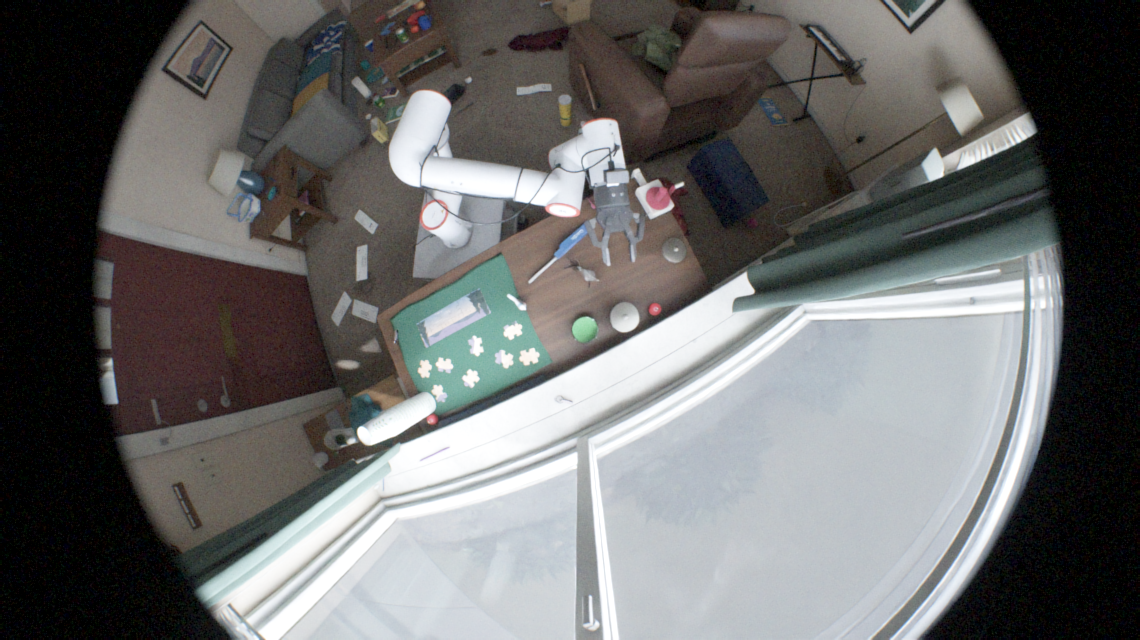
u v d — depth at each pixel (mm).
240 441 581
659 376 814
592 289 918
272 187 1041
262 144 1042
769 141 1671
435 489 752
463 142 1664
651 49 1145
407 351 898
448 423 831
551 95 1692
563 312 912
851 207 865
